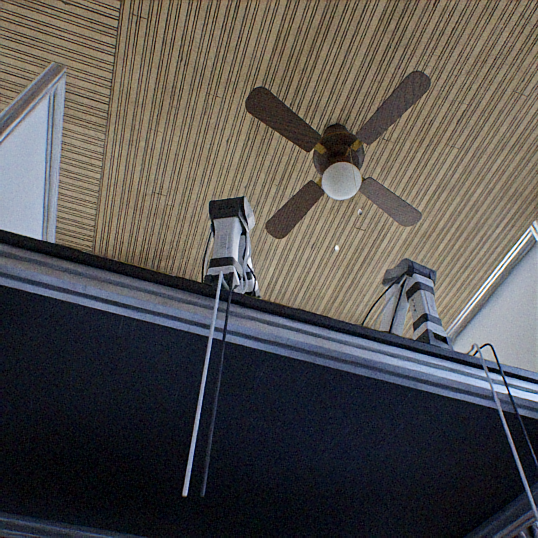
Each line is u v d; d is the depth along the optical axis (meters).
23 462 1.324
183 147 2.769
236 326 0.904
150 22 2.376
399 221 2.680
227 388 1.096
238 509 1.444
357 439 1.200
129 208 3.033
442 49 2.403
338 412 1.136
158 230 3.126
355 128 2.664
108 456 1.290
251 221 1.334
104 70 2.525
